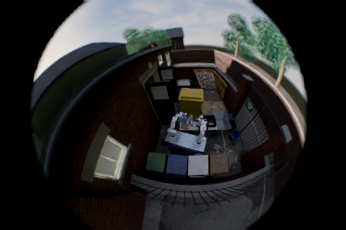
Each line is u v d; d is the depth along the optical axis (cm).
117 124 117.6
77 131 47.6
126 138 137.6
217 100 377.8
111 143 107.7
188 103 272.6
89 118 66.5
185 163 157.8
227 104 337.0
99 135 79.2
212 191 77.3
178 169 151.4
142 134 198.4
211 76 439.1
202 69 465.1
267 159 64.8
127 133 142.0
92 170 52.9
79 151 44.6
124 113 136.2
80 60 196.0
